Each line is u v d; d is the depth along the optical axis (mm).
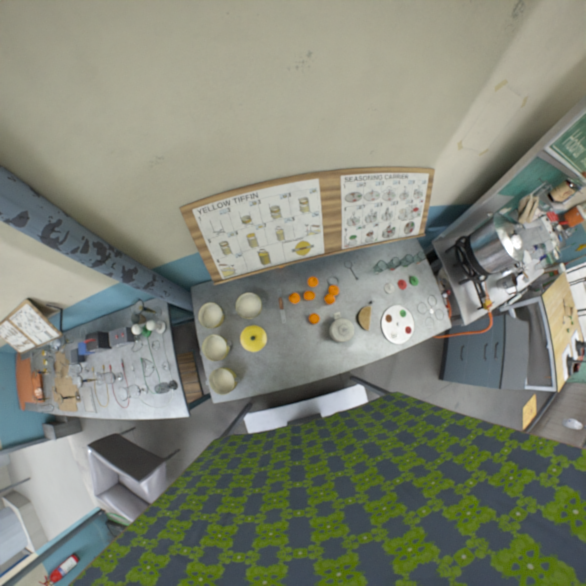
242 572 124
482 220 878
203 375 1722
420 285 1087
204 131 333
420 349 1749
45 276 463
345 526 217
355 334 1023
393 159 542
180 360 1318
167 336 1029
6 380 720
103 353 994
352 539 178
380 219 712
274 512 297
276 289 1090
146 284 735
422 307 1052
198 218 567
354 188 606
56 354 969
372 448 487
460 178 653
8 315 446
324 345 1012
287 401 1663
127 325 1044
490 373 1000
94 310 960
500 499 106
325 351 1004
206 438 1558
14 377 845
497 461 185
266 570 129
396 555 113
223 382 965
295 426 874
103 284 752
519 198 617
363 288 1086
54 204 270
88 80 98
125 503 778
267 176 538
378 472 364
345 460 482
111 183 341
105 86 127
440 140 440
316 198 611
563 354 894
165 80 181
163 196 472
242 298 1071
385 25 120
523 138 314
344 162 539
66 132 151
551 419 1020
